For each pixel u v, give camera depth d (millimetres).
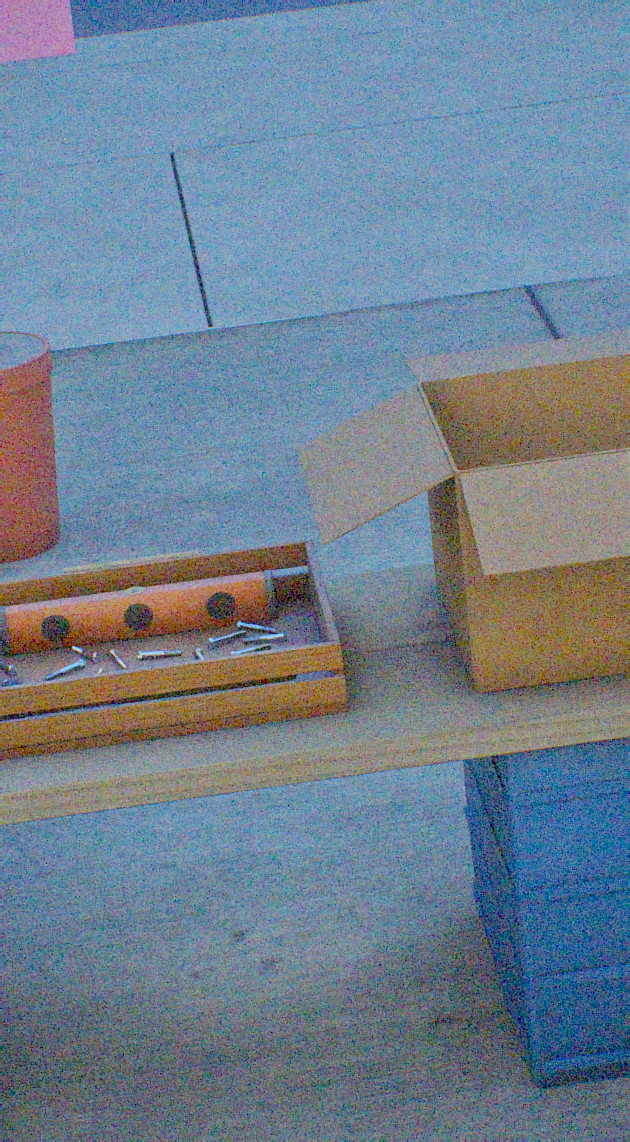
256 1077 3185
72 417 5354
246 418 5242
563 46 7783
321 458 3134
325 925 3482
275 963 3411
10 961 3485
